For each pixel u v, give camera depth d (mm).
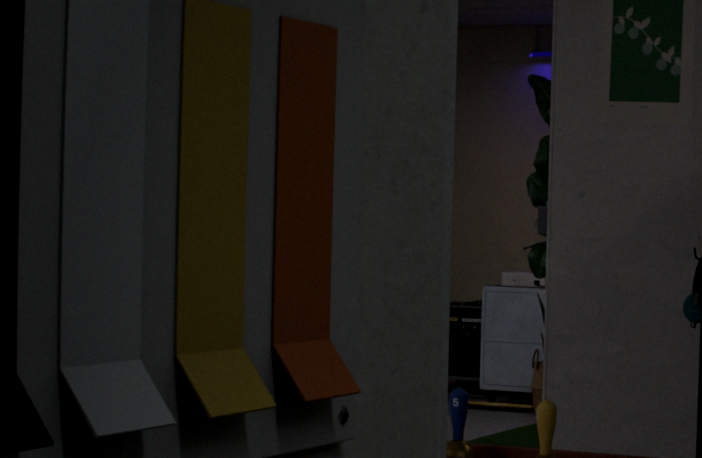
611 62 5301
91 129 608
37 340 587
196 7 665
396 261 857
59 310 597
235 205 699
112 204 622
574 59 5344
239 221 702
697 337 5235
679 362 5257
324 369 756
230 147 693
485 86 12543
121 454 635
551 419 2233
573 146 5355
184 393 673
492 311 11310
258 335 722
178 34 657
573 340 5376
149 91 642
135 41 629
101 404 605
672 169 5245
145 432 649
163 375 659
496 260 12557
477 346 11937
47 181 588
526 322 11228
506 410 11040
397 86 849
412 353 877
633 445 5318
